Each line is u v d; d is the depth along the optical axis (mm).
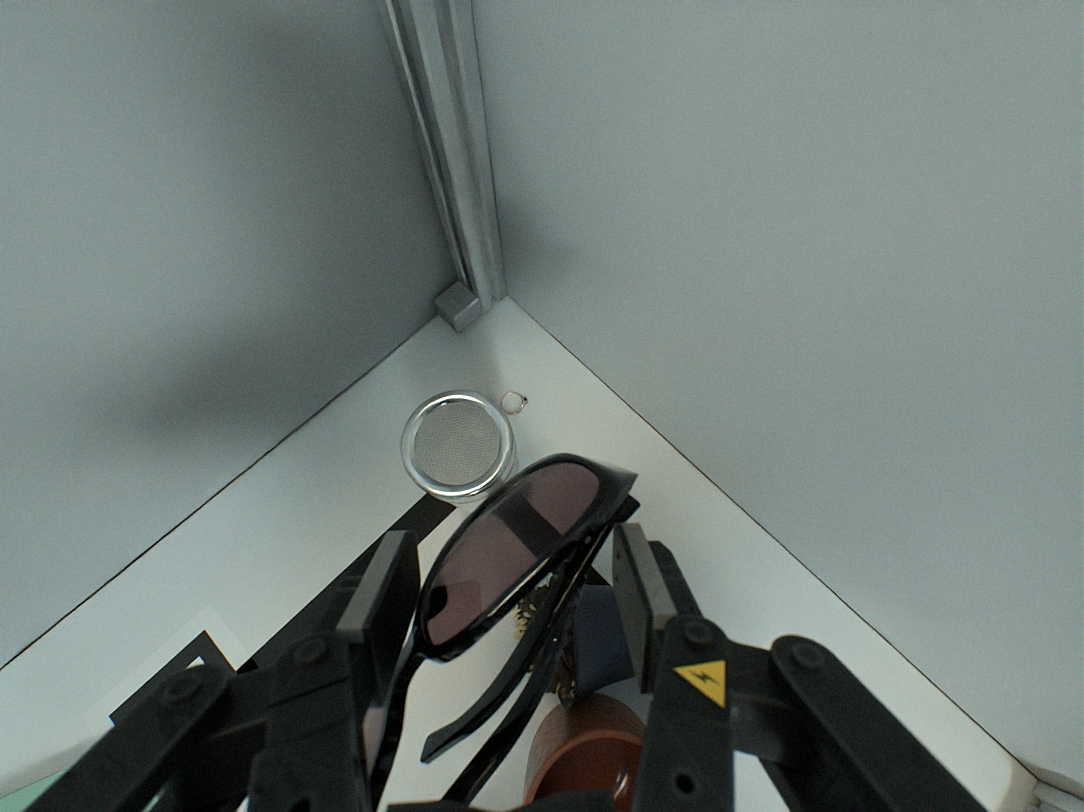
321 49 191
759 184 155
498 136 250
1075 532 160
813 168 138
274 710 72
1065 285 113
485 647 327
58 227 169
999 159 106
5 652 305
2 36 129
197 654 319
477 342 402
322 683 77
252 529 347
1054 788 303
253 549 342
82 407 224
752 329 209
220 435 311
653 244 218
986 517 185
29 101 142
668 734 63
